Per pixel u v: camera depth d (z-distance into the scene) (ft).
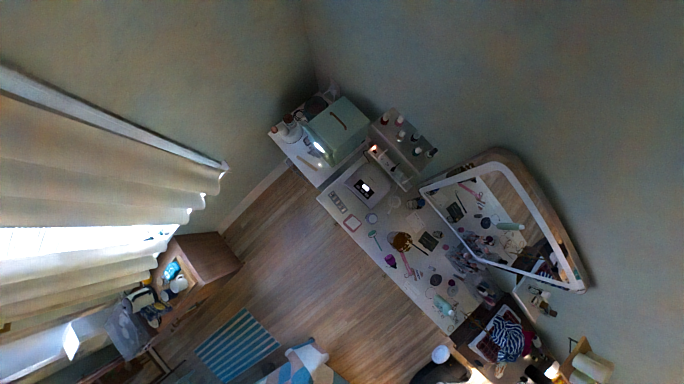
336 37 2.068
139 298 2.953
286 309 5.731
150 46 1.134
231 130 3.022
